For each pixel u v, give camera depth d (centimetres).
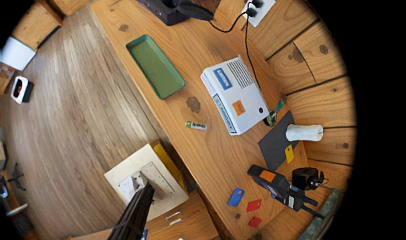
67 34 108.2
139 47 28.3
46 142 102.4
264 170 21.8
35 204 98.0
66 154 102.2
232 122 23.9
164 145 103.3
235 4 22.8
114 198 101.1
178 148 27.7
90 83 105.1
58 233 96.7
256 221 26.7
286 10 12.0
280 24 16.3
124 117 104.0
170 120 27.9
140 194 41.3
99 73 105.5
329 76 11.5
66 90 104.8
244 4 20.5
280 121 27.7
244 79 23.7
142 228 26.8
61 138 102.8
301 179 21.2
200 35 28.9
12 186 97.5
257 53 28.9
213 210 58.4
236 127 23.5
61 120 103.5
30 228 84.4
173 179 55.7
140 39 27.1
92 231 98.7
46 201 99.0
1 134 93.8
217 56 28.6
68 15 106.9
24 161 100.6
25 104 104.0
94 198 100.7
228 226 26.9
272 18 17.0
